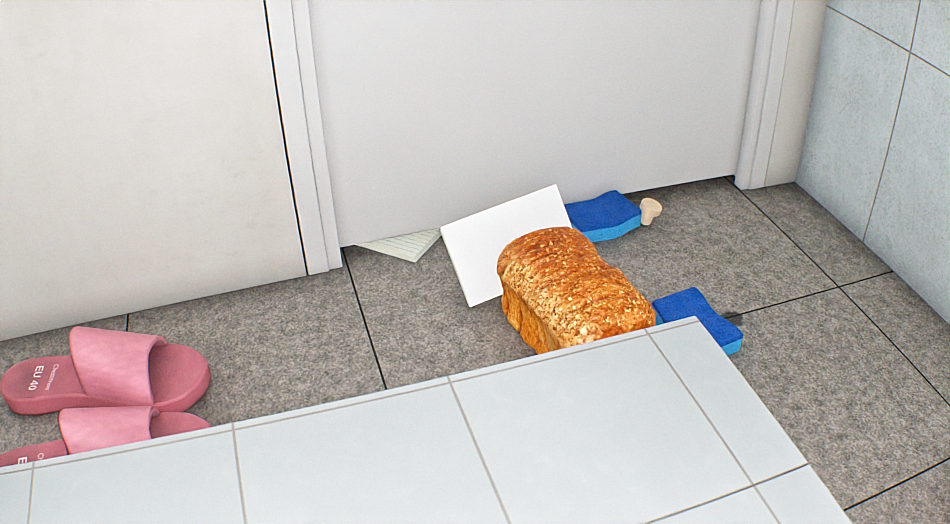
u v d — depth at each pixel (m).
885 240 0.987
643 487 0.603
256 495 0.603
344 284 0.986
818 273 0.982
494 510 0.591
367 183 0.979
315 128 0.888
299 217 0.947
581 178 1.076
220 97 0.824
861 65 0.953
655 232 1.063
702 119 1.077
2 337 0.901
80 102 0.769
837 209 1.080
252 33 0.793
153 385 0.812
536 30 0.922
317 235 0.970
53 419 0.797
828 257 1.010
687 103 1.053
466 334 0.906
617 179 1.096
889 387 0.808
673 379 0.699
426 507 0.595
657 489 0.601
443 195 1.024
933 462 0.715
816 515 0.567
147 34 0.753
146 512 0.585
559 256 0.858
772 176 1.150
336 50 0.862
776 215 1.095
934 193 0.873
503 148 1.009
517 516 0.586
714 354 0.723
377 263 1.020
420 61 0.902
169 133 0.828
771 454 0.622
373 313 0.940
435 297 0.961
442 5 0.868
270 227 0.942
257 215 0.927
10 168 0.780
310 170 0.914
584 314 0.780
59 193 0.821
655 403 0.676
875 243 1.010
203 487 0.608
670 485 0.603
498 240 0.942
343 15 0.839
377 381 0.848
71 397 0.795
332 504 0.597
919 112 0.867
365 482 0.615
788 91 1.060
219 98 0.824
